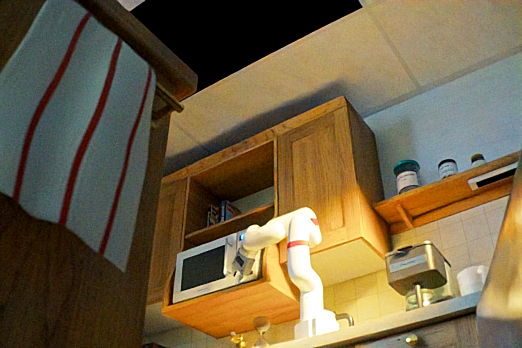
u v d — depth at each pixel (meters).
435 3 2.389
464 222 2.325
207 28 2.518
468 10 2.412
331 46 2.605
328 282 2.543
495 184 2.286
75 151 0.528
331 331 1.838
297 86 2.817
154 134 0.781
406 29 2.514
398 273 1.927
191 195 3.030
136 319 0.626
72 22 0.599
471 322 1.518
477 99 2.617
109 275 0.616
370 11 2.433
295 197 2.544
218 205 3.221
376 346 1.657
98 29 0.633
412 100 2.863
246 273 2.243
